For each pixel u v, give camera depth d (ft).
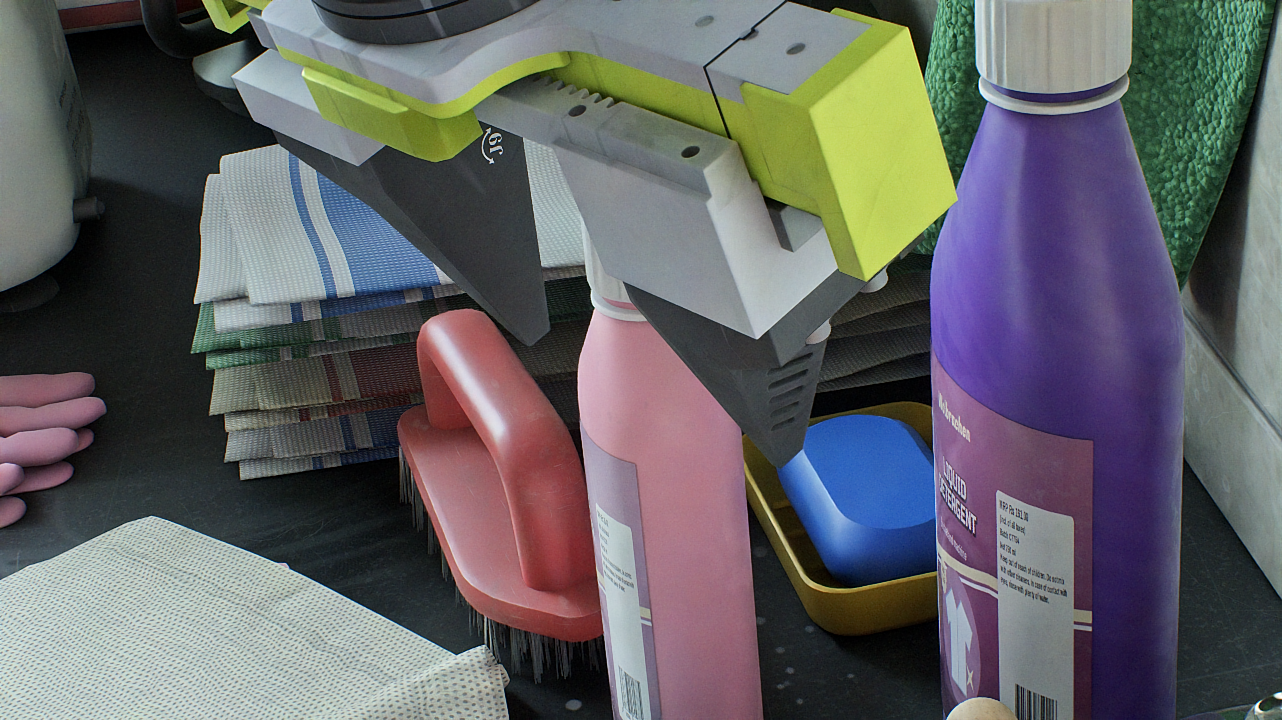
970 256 1.976
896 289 3.045
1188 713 2.409
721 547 2.113
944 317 2.033
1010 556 2.040
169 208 3.771
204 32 3.964
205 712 2.538
